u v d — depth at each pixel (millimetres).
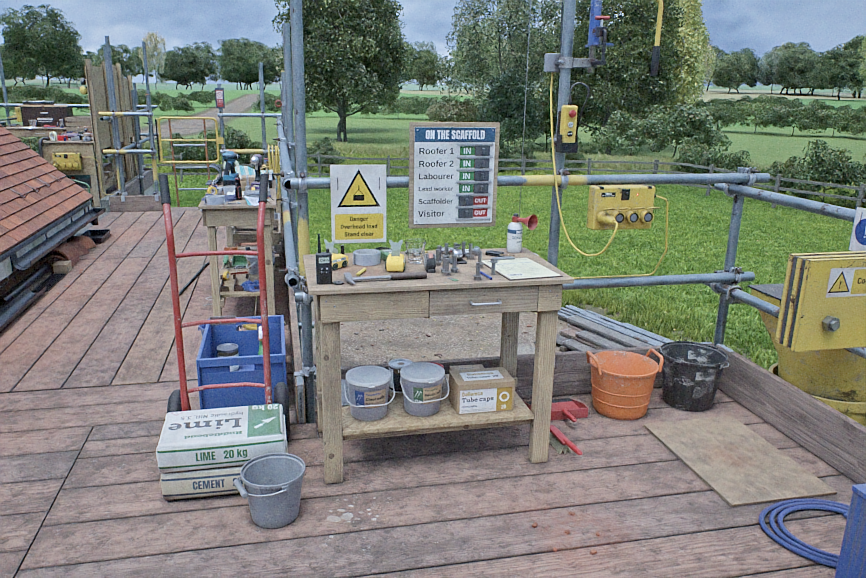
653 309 12998
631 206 3200
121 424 3140
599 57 48776
